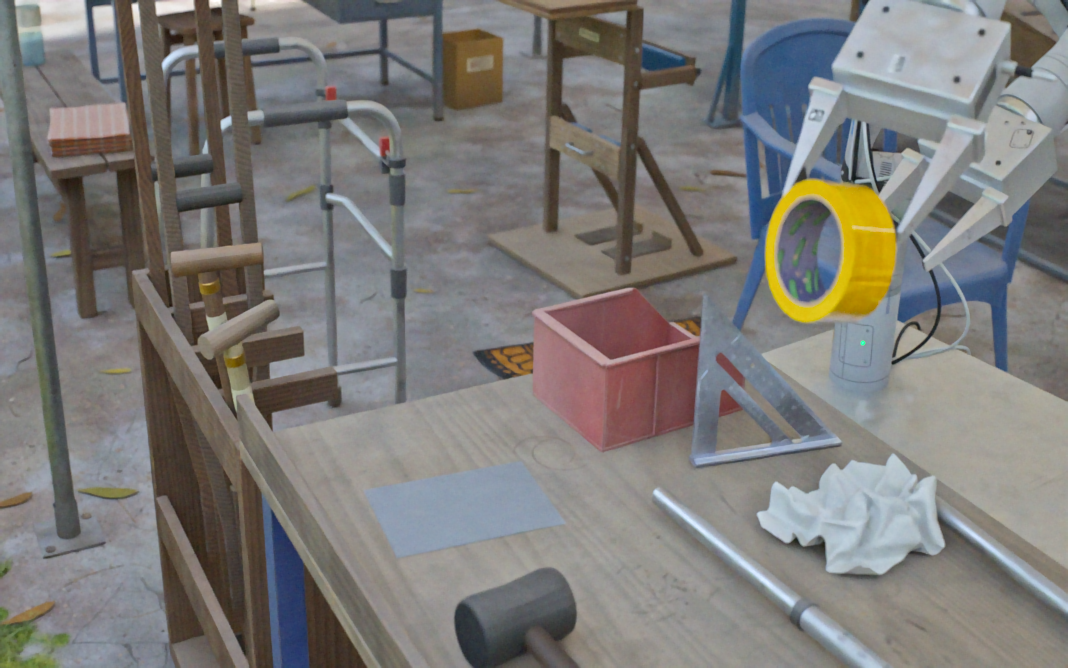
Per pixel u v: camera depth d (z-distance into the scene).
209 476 2.126
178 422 2.282
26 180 2.488
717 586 1.251
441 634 1.182
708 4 7.704
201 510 2.361
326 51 6.554
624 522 1.346
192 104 4.983
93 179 4.816
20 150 2.464
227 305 2.081
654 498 1.346
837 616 1.212
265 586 1.758
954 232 1.439
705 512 1.365
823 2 7.831
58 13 7.257
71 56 4.528
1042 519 1.711
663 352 1.461
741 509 1.371
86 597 2.610
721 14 7.470
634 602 1.228
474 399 1.574
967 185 1.486
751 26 7.214
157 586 2.647
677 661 1.153
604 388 1.439
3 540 2.777
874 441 1.499
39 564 2.704
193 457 2.264
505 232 4.336
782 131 3.207
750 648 1.170
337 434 1.495
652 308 1.634
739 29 5.416
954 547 1.313
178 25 4.902
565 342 1.495
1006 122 1.484
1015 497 1.758
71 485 2.749
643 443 1.488
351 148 5.181
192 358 1.893
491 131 5.409
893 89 1.100
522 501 1.377
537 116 5.609
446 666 1.143
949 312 3.893
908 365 2.104
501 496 1.385
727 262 4.177
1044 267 4.165
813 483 1.418
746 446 1.486
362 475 1.418
